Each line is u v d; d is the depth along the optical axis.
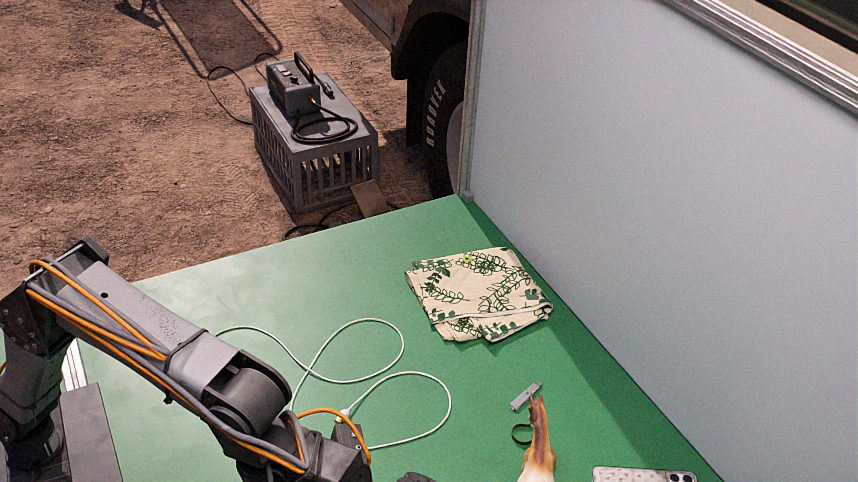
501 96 1.421
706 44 0.955
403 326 1.355
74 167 2.872
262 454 0.717
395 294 1.414
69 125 3.081
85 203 2.716
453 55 2.185
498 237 1.547
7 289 2.385
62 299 0.742
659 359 1.208
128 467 1.123
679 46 0.996
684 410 1.186
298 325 1.346
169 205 2.727
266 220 2.688
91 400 1.164
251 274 1.437
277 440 0.767
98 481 1.063
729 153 0.969
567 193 1.313
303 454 0.725
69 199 2.730
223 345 0.754
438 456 1.159
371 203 2.490
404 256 1.493
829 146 0.840
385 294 1.413
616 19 1.089
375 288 1.423
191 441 1.161
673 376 1.188
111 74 3.396
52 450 1.071
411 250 1.507
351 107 2.788
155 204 2.728
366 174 2.757
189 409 0.746
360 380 1.259
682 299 1.122
